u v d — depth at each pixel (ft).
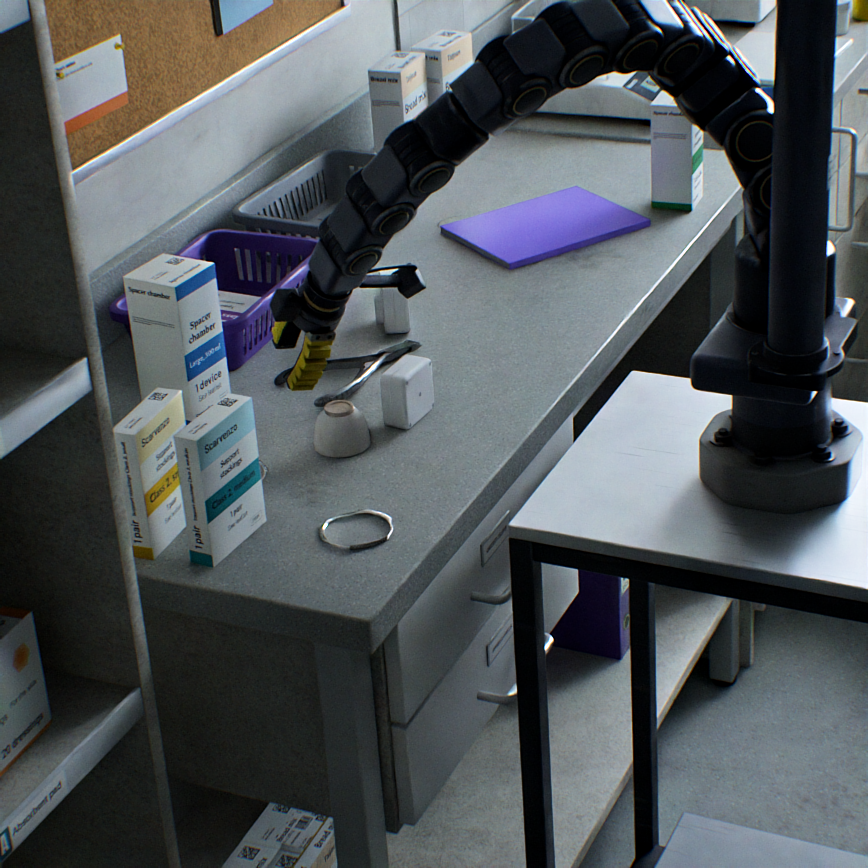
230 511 6.350
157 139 8.122
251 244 8.213
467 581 6.694
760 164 6.080
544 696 6.880
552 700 9.569
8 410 5.199
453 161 5.617
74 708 5.906
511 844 8.644
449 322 7.889
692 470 6.787
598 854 9.546
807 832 9.603
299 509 6.619
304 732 6.581
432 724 6.593
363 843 6.480
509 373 7.443
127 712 5.918
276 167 8.929
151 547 6.358
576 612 9.816
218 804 9.019
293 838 7.923
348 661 6.140
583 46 5.486
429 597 6.410
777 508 6.484
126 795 6.221
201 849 8.748
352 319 7.973
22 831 5.506
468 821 8.800
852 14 11.191
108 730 5.836
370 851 6.497
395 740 6.438
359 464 6.876
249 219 8.389
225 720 6.716
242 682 6.598
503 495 6.886
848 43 10.699
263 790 6.793
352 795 6.401
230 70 8.501
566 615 9.852
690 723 10.426
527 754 6.964
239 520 6.410
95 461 5.619
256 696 6.600
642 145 9.581
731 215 8.953
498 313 7.937
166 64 8.039
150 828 6.244
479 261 8.427
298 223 8.280
